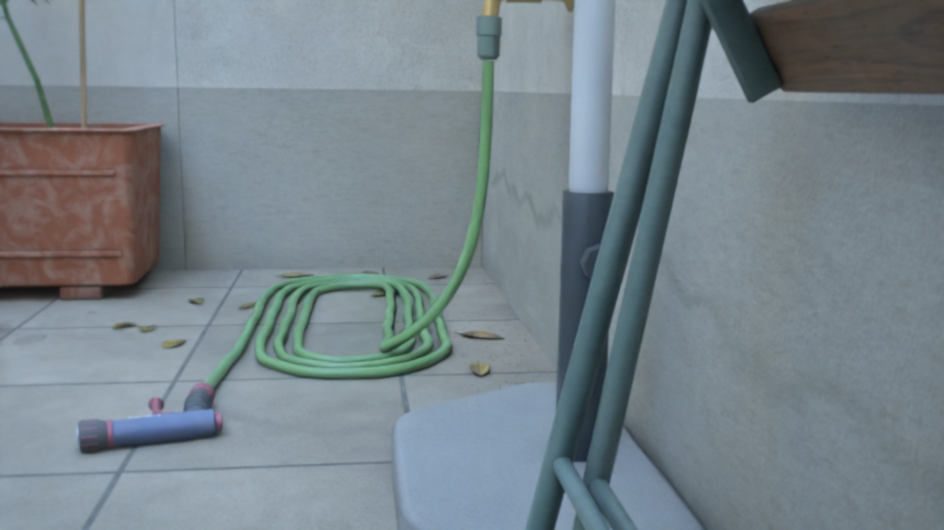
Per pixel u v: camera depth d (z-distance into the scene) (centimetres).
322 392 132.8
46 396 129.6
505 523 79.2
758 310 72.2
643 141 59.6
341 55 214.5
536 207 159.5
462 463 91.8
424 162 221.3
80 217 182.9
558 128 141.8
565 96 136.9
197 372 141.3
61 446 111.8
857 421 58.1
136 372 140.9
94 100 209.7
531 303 164.9
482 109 132.6
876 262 55.8
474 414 105.6
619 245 60.6
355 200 221.0
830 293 61.3
